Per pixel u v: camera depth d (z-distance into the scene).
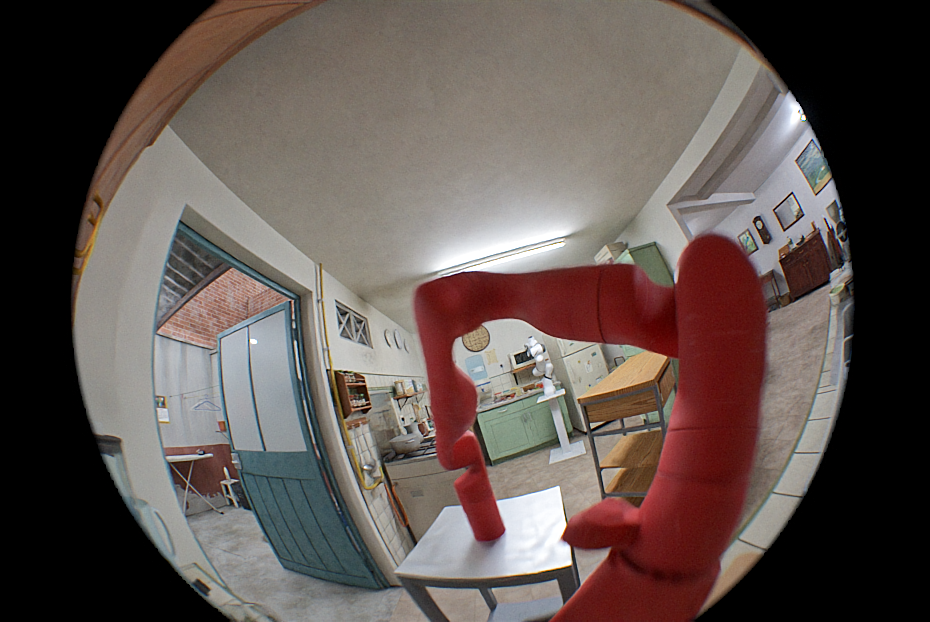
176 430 1.268
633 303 0.145
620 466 1.022
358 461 1.181
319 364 1.233
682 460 0.071
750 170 1.266
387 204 1.237
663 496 0.068
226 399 1.134
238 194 0.722
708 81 0.431
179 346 1.823
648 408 0.933
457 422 0.415
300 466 0.993
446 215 1.492
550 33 0.461
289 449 1.036
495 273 0.323
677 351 0.140
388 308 2.664
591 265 0.186
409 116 0.775
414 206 1.325
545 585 0.607
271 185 0.793
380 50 0.460
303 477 0.972
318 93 0.527
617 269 0.160
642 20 0.268
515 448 2.957
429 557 0.389
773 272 1.897
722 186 1.691
